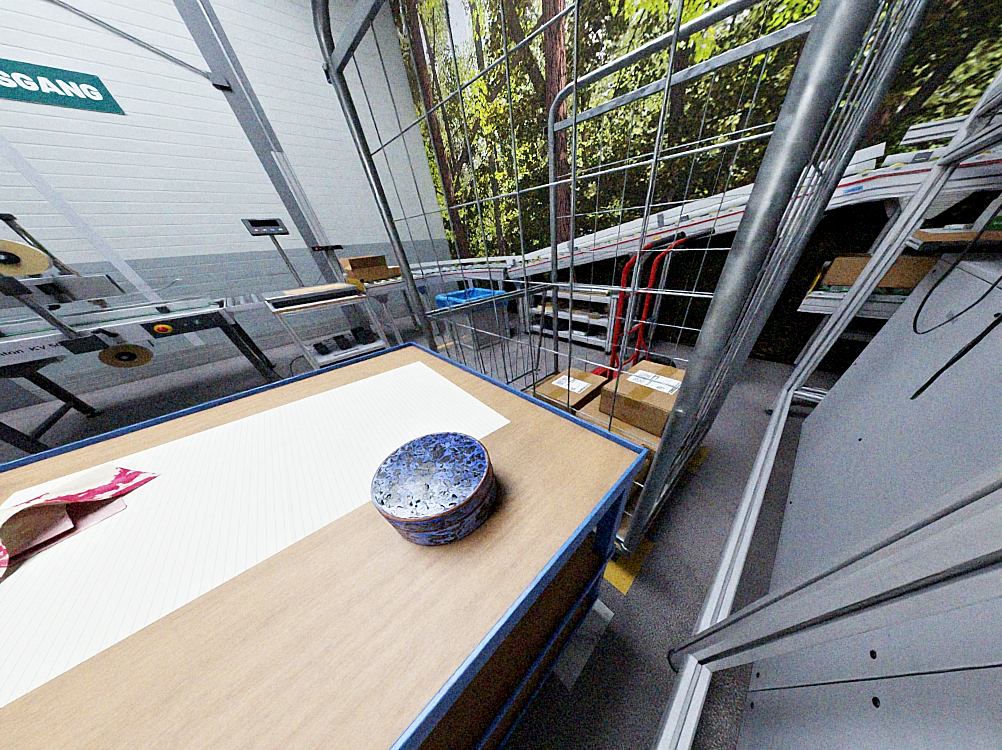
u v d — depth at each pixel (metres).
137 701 0.151
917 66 1.064
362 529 0.233
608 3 1.559
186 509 0.265
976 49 0.979
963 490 0.176
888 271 1.093
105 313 1.497
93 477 0.305
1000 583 0.165
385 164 3.007
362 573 0.202
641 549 0.848
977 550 0.165
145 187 2.051
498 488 0.262
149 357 1.731
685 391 0.351
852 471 0.643
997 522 0.153
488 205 2.966
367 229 3.129
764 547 0.829
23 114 1.669
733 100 1.423
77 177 1.859
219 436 0.371
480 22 2.082
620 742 0.532
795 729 0.407
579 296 2.084
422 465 0.234
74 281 1.444
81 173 1.864
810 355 1.157
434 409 0.394
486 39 2.114
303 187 2.634
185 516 0.258
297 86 2.364
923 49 1.041
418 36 2.511
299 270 2.856
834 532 0.580
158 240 2.183
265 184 2.460
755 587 0.741
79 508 0.274
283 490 0.278
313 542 0.226
